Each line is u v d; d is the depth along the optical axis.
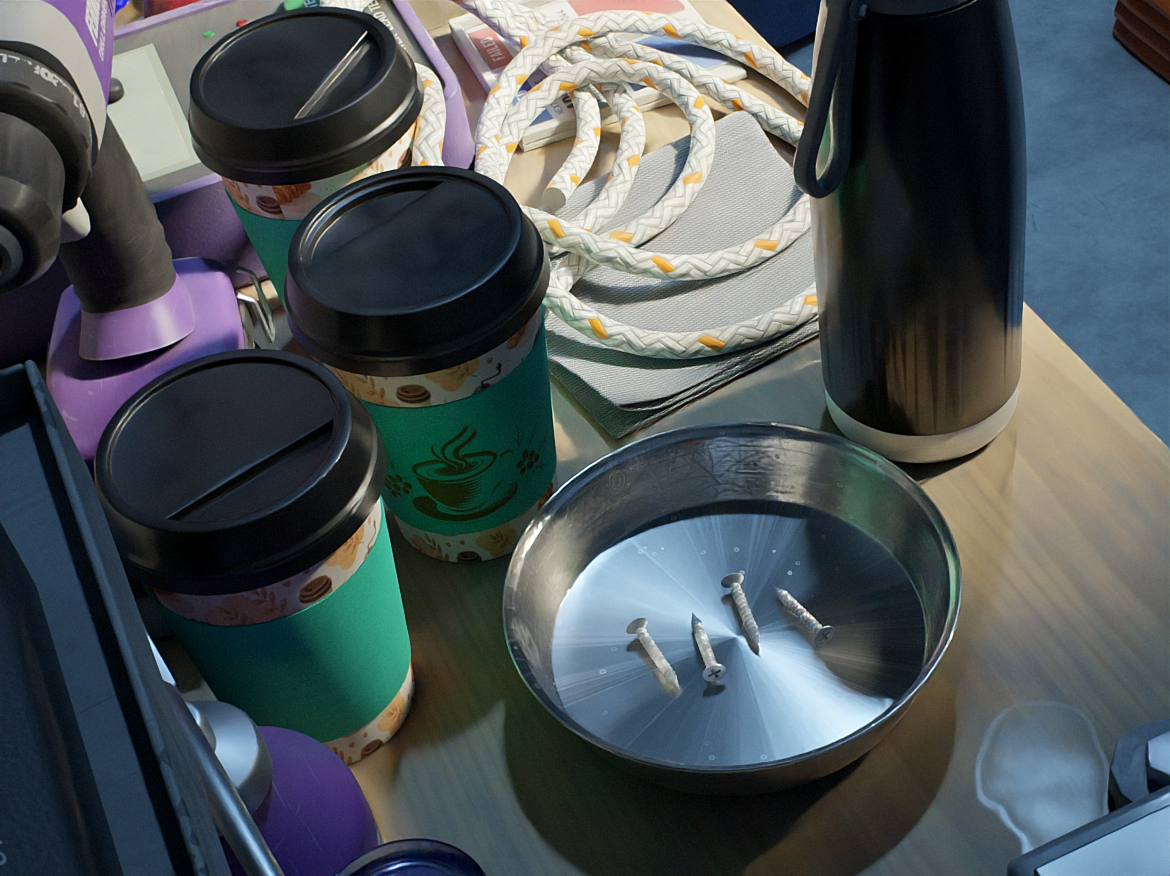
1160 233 2.098
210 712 0.513
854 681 0.615
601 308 0.770
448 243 0.613
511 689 0.648
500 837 0.606
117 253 0.646
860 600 0.639
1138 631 0.629
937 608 0.616
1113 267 2.070
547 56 0.869
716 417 0.726
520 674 0.599
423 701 0.649
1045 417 0.702
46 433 0.428
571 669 0.635
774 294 0.763
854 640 0.627
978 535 0.667
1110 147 2.215
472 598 0.679
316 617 0.569
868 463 0.645
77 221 0.598
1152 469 0.677
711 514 0.675
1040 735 0.605
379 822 0.617
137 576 0.552
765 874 0.584
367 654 0.599
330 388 0.568
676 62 0.860
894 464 0.639
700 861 0.590
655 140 0.855
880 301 0.633
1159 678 0.614
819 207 0.628
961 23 0.562
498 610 0.673
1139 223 2.114
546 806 0.612
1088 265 2.078
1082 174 2.187
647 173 0.810
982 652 0.631
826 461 0.657
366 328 0.592
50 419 0.413
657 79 0.836
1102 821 0.464
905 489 0.634
